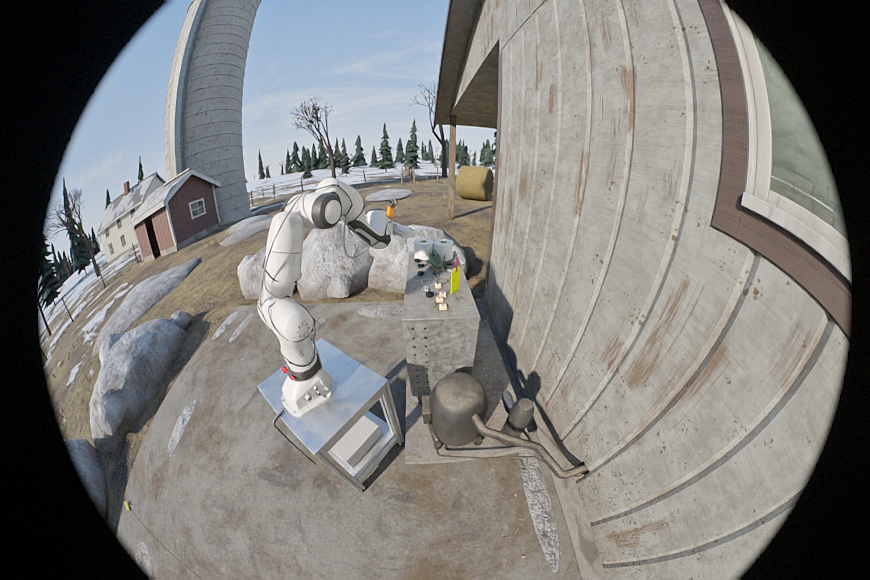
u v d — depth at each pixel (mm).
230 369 1378
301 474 863
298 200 547
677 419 338
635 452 454
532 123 1025
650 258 479
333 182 614
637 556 224
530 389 1309
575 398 842
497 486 909
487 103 3165
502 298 1845
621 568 241
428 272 1262
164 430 660
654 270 468
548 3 420
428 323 922
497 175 1727
